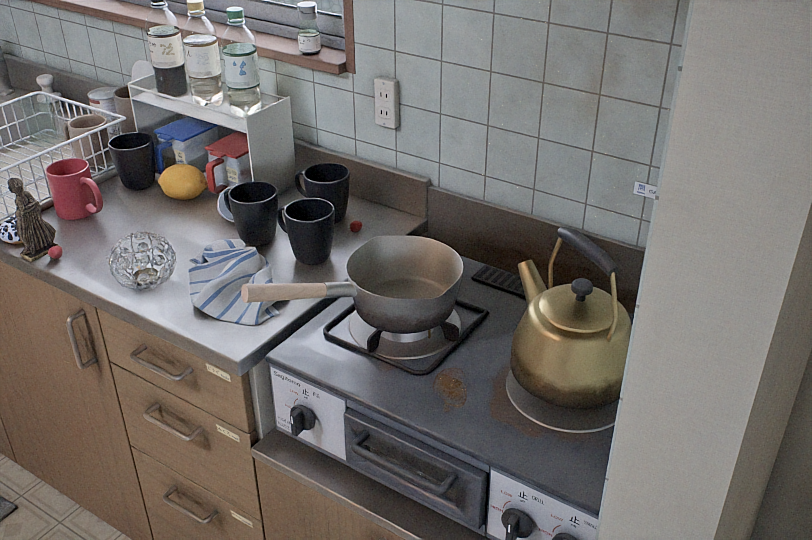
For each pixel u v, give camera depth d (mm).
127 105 1850
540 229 1521
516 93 1436
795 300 709
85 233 1617
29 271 1538
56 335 1620
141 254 1551
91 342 1550
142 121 1807
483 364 1279
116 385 1573
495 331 1349
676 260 635
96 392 1636
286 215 1467
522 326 1169
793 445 1451
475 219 1596
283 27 1732
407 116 1591
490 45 1422
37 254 1537
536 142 1458
